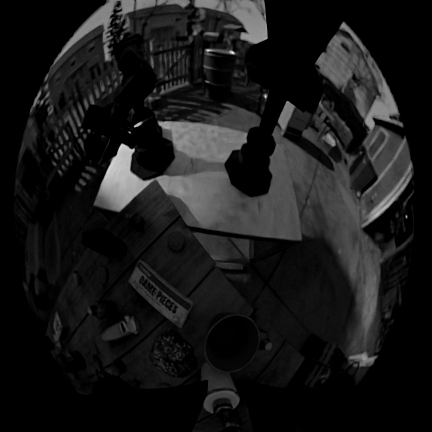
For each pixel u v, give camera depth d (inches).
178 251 12.44
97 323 7.52
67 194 41.97
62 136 31.53
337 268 45.69
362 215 61.65
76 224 38.01
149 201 14.00
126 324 7.99
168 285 10.08
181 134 22.35
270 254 25.10
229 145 22.48
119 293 9.76
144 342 8.36
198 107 77.48
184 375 6.97
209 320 10.31
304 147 78.77
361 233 58.71
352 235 55.81
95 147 6.83
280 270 43.81
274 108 8.89
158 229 12.97
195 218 16.61
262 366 8.42
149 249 12.07
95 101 43.21
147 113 14.13
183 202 17.23
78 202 42.10
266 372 8.03
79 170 49.14
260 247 46.49
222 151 21.64
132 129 9.57
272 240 17.82
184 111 74.04
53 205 36.41
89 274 9.45
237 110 81.66
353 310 34.70
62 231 34.01
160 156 18.49
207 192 18.22
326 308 37.53
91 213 41.80
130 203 13.58
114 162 18.56
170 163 19.45
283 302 39.15
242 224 17.06
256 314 10.85
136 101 6.83
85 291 8.48
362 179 62.94
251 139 15.80
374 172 45.38
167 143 20.64
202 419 4.59
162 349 7.61
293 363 8.20
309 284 42.17
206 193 18.14
